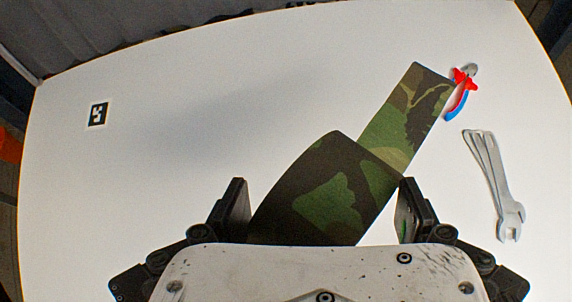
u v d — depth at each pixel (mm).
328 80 624
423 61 631
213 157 570
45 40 597
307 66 642
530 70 607
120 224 519
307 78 629
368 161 162
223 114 607
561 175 485
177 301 66
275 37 682
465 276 68
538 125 543
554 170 493
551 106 560
